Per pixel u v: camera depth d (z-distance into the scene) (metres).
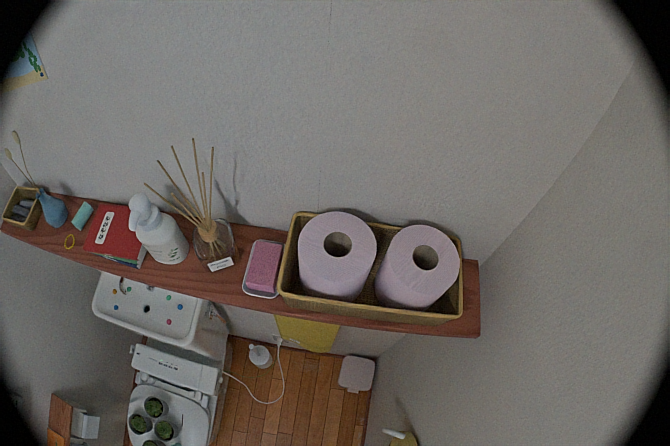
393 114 0.349
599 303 0.257
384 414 1.140
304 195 0.503
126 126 0.404
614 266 0.242
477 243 0.548
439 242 0.470
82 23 0.241
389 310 0.457
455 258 0.459
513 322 0.444
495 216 0.474
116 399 1.217
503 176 0.398
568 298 0.319
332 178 0.460
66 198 0.601
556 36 0.214
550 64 0.243
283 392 1.527
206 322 0.974
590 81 0.238
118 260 0.526
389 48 0.278
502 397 0.411
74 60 0.289
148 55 0.299
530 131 0.324
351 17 0.255
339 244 0.497
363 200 0.493
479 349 0.540
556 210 0.374
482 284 0.589
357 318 0.527
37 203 0.548
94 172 0.516
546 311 0.362
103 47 0.280
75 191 0.589
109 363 1.193
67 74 0.308
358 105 0.346
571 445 0.220
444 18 0.238
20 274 0.650
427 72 0.294
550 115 0.296
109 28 0.257
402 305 0.483
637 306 0.194
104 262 0.535
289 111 0.366
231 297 0.529
